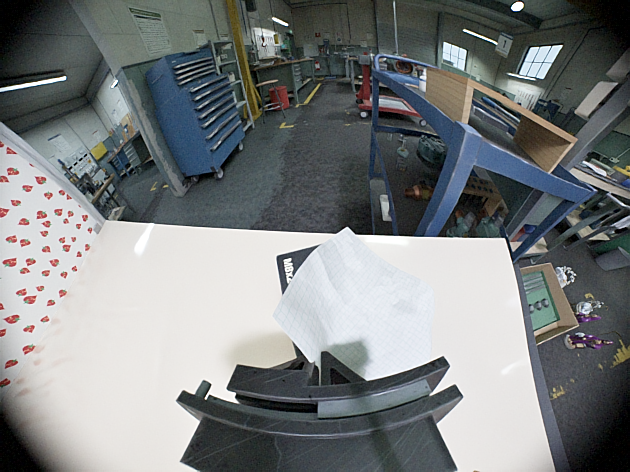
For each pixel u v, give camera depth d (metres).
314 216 1.177
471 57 2.402
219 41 0.910
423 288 0.160
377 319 0.141
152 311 0.169
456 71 3.226
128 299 0.175
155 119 0.888
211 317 0.172
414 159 0.696
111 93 1.147
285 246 0.222
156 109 0.814
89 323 0.121
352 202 1.217
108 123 1.672
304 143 1.763
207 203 1.385
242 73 1.861
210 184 1.549
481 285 0.153
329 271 0.150
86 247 0.269
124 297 0.177
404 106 2.133
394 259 0.197
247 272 0.205
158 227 0.273
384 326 0.136
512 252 0.322
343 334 0.130
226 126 1.411
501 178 0.494
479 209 0.502
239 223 1.208
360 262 0.184
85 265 0.232
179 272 0.210
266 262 0.211
